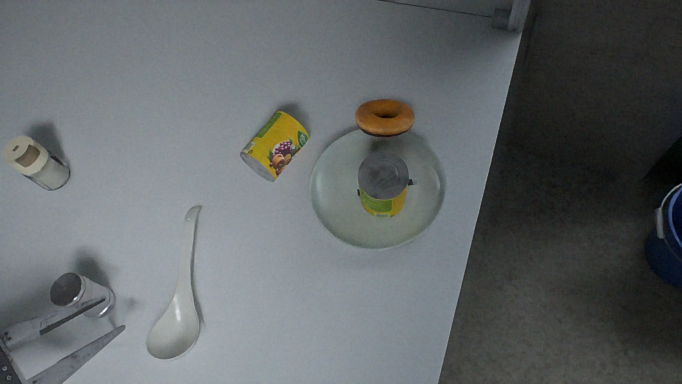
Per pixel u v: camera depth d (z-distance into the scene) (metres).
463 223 0.785
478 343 1.512
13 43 1.119
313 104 0.931
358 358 0.712
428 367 0.694
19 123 1.005
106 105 0.997
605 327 1.487
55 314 0.670
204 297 0.784
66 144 0.964
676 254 1.362
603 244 1.601
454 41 0.957
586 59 1.213
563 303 1.534
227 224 0.838
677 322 1.468
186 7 1.100
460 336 1.528
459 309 1.566
